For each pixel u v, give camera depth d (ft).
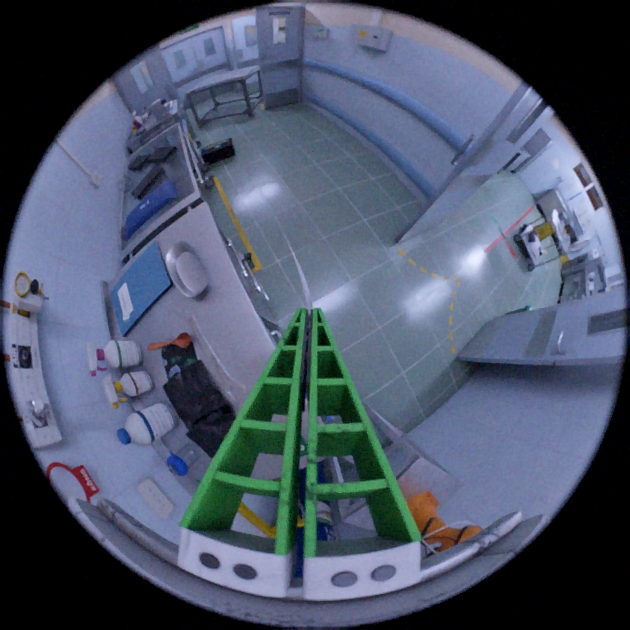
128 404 1.357
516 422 2.025
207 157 4.876
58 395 0.442
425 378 4.661
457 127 2.268
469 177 2.300
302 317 0.281
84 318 1.118
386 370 4.649
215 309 1.728
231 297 1.748
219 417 1.485
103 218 1.668
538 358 1.949
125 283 1.655
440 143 3.099
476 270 5.165
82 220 1.119
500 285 5.181
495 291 5.129
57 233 0.620
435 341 4.795
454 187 2.594
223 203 5.037
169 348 1.651
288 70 3.762
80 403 0.689
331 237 5.008
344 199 5.191
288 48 2.317
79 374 0.822
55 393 0.412
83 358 0.952
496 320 4.471
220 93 6.266
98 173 1.248
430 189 4.544
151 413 1.258
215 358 1.652
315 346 0.225
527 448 1.301
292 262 4.876
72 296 0.958
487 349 3.776
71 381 0.678
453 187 2.582
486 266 5.225
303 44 2.134
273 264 4.850
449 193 2.831
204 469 1.500
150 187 2.010
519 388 2.659
